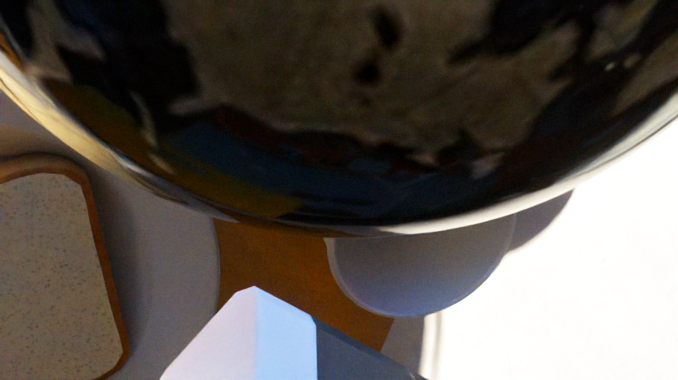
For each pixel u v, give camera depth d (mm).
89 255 398
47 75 174
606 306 529
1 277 391
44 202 382
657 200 508
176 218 409
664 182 505
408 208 187
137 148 181
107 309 411
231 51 153
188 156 177
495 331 513
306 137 165
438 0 146
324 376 73
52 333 408
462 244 397
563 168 186
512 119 165
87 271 401
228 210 197
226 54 154
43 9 161
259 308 74
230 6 148
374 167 172
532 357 529
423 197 183
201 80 159
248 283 454
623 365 553
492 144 170
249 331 73
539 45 154
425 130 164
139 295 424
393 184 177
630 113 177
